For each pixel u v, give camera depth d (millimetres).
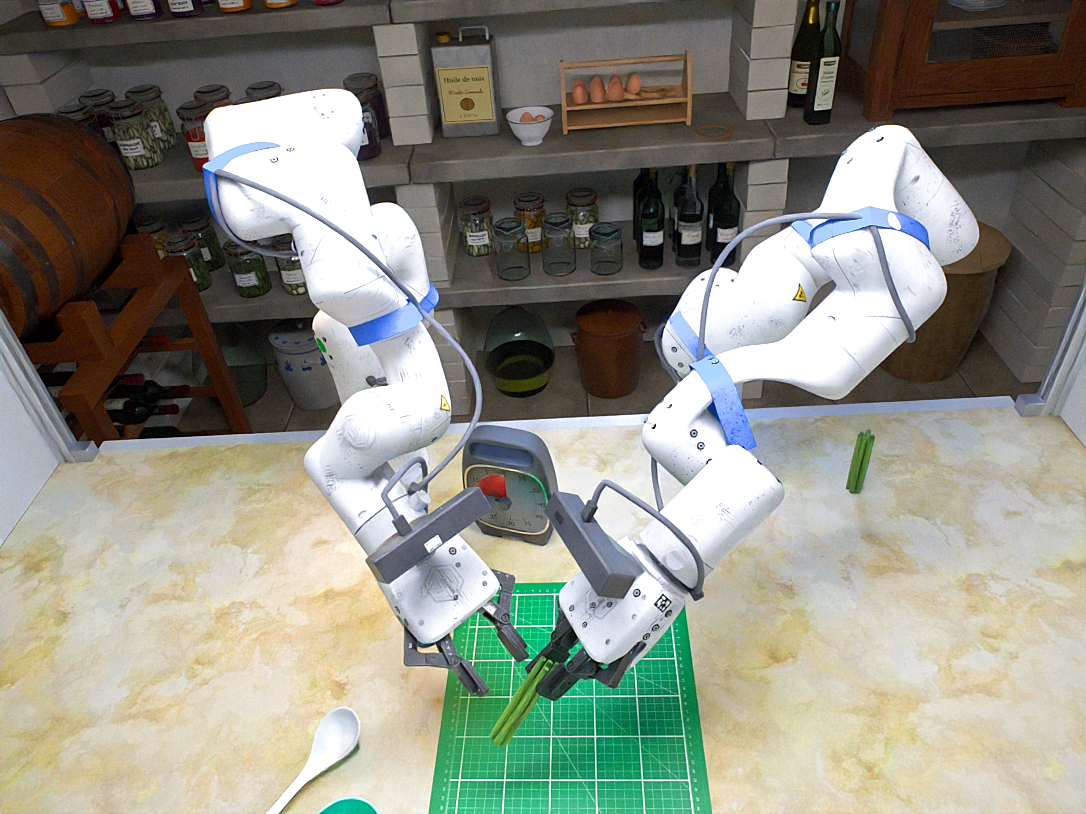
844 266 763
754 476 737
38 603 1122
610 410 2682
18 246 1639
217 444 1375
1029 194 2520
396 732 930
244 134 853
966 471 1190
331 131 878
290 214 799
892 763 860
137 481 1310
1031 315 2556
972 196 2627
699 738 894
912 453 1228
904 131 807
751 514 743
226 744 934
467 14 2019
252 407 2842
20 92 2161
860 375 794
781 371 783
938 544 1087
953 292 2421
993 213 2664
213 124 842
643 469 1244
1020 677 927
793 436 1278
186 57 2360
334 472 822
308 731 939
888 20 1972
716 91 2418
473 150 2182
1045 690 912
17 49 2073
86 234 1823
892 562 1069
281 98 877
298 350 2630
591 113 2285
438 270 2376
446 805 857
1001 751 861
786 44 2082
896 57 2026
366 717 948
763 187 2212
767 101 2172
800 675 949
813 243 783
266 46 2340
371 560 722
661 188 2612
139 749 937
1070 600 1003
